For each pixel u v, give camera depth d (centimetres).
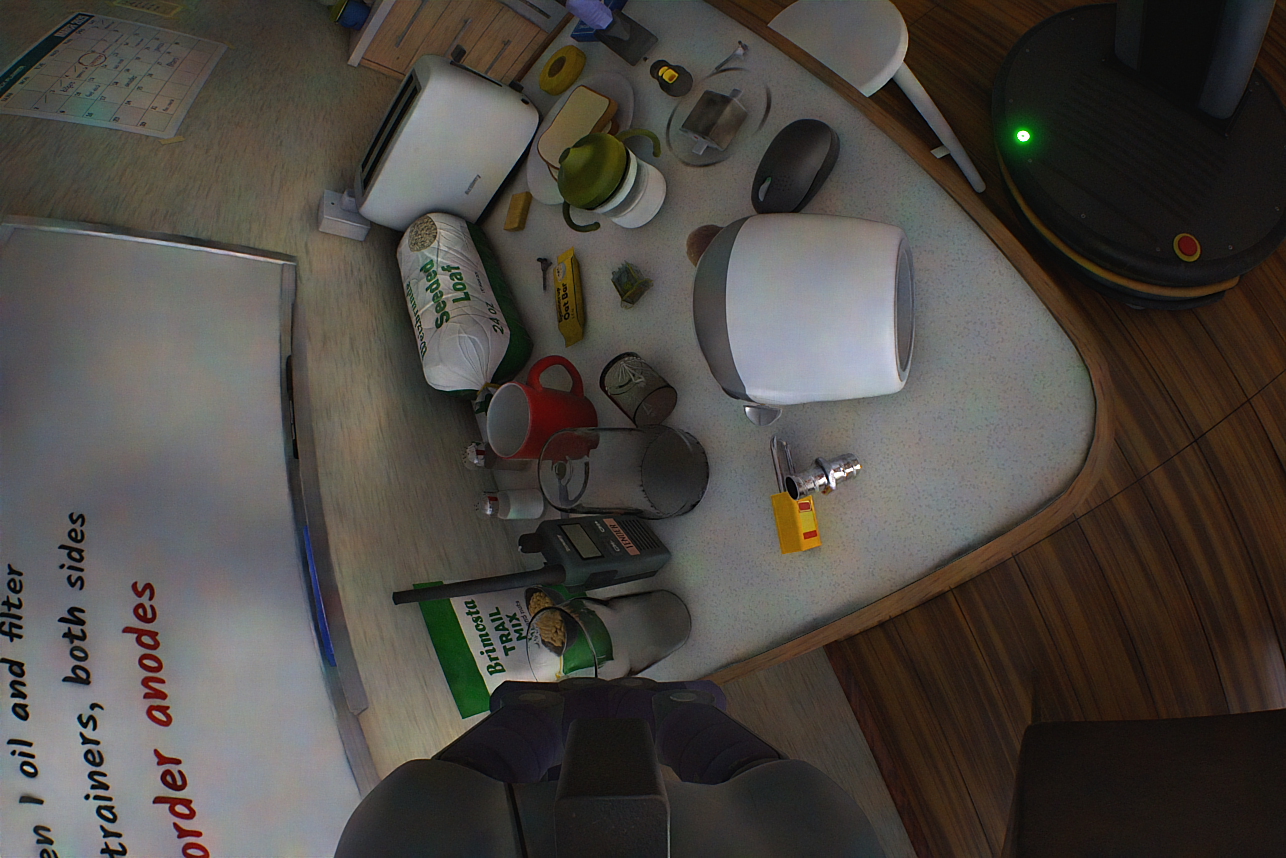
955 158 80.8
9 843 11.2
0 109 22.8
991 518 31.8
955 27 85.2
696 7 47.0
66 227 31.5
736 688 80.0
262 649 35.8
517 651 46.4
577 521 44.8
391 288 72.2
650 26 51.5
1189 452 64.7
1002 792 84.4
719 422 46.2
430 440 63.8
